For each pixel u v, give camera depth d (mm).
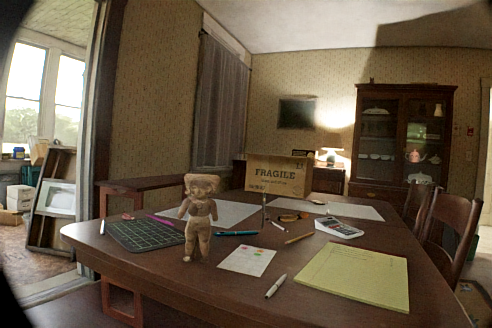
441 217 793
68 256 1894
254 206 1149
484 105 2584
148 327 1260
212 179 537
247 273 503
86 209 1617
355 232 807
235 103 3247
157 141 2131
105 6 1553
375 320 366
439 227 2442
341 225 868
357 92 2811
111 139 1708
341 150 3240
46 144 3043
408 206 1282
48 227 2032
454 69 2715
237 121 3269
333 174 2068
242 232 737
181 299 508
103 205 1272
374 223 1008
